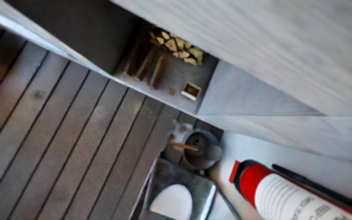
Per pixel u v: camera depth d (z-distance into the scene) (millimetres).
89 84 700
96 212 667
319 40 60
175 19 86
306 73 83
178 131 760
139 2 86
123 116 718
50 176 645
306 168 317
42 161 645
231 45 87
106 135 699
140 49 633
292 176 262
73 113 679
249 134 479
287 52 74
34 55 668
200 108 647
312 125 156
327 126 141
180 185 568
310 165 312
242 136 609
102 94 707
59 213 641
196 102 684
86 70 702
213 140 608
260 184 280
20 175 627
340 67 69
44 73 670
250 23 67
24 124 641
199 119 785
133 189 702
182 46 589
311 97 104
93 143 685
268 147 447
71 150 668
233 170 369
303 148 305
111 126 704
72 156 666
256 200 276
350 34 53
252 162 356
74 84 688
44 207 634
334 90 86
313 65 75
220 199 568
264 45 76
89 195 667
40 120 653
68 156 665
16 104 644
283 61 81
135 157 714
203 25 81
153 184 369
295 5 51
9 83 642
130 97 729
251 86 275
